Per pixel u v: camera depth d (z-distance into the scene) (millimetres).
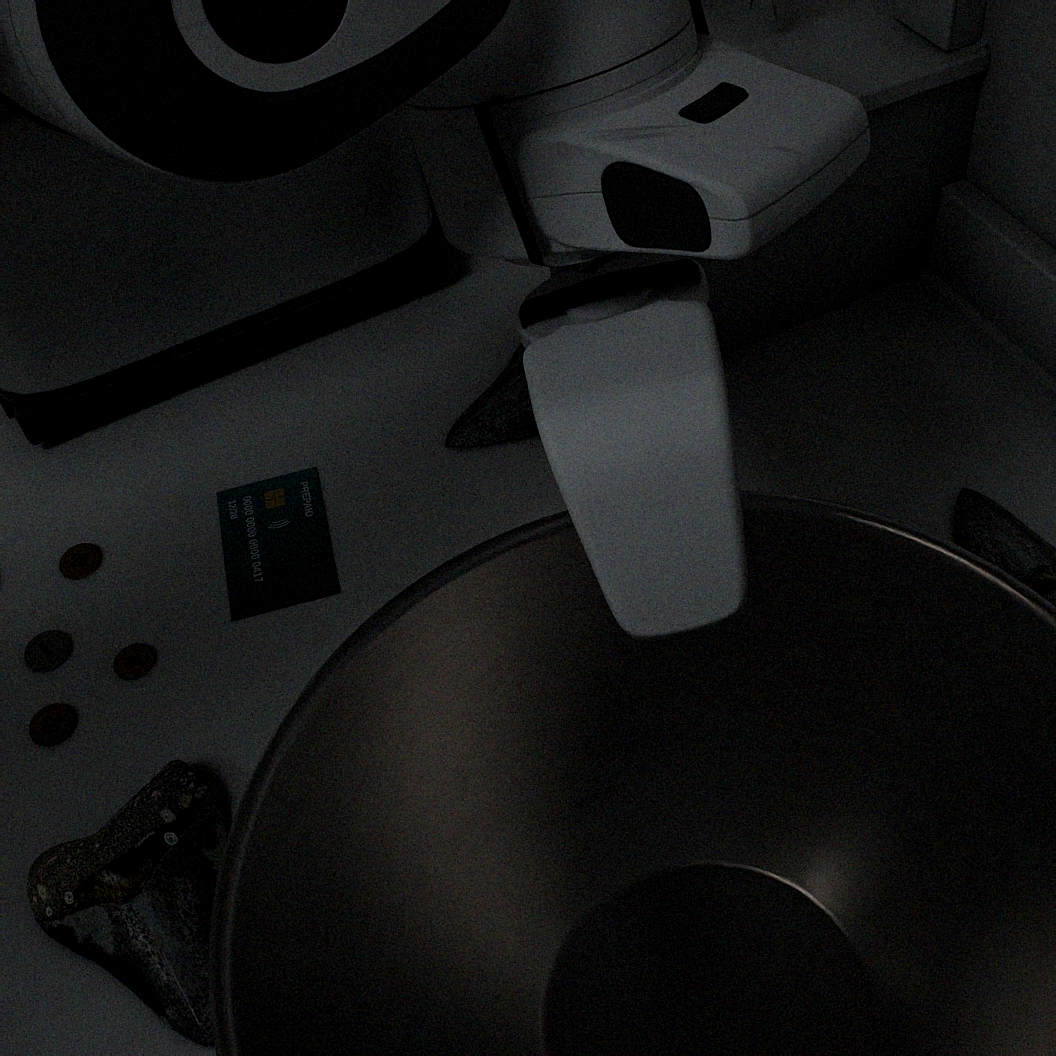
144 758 542
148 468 657
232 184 288
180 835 497
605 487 325
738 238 302
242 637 580
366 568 601
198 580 605
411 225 688
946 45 593
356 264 681
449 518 616
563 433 326
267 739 544
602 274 395
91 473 658
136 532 628
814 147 309
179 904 481
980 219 638
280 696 558
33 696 569
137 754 544
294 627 582
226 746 543
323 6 259
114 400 669
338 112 275
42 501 649
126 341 644
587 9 309
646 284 387
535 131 319
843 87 584
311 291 678
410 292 716
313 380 689
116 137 267
